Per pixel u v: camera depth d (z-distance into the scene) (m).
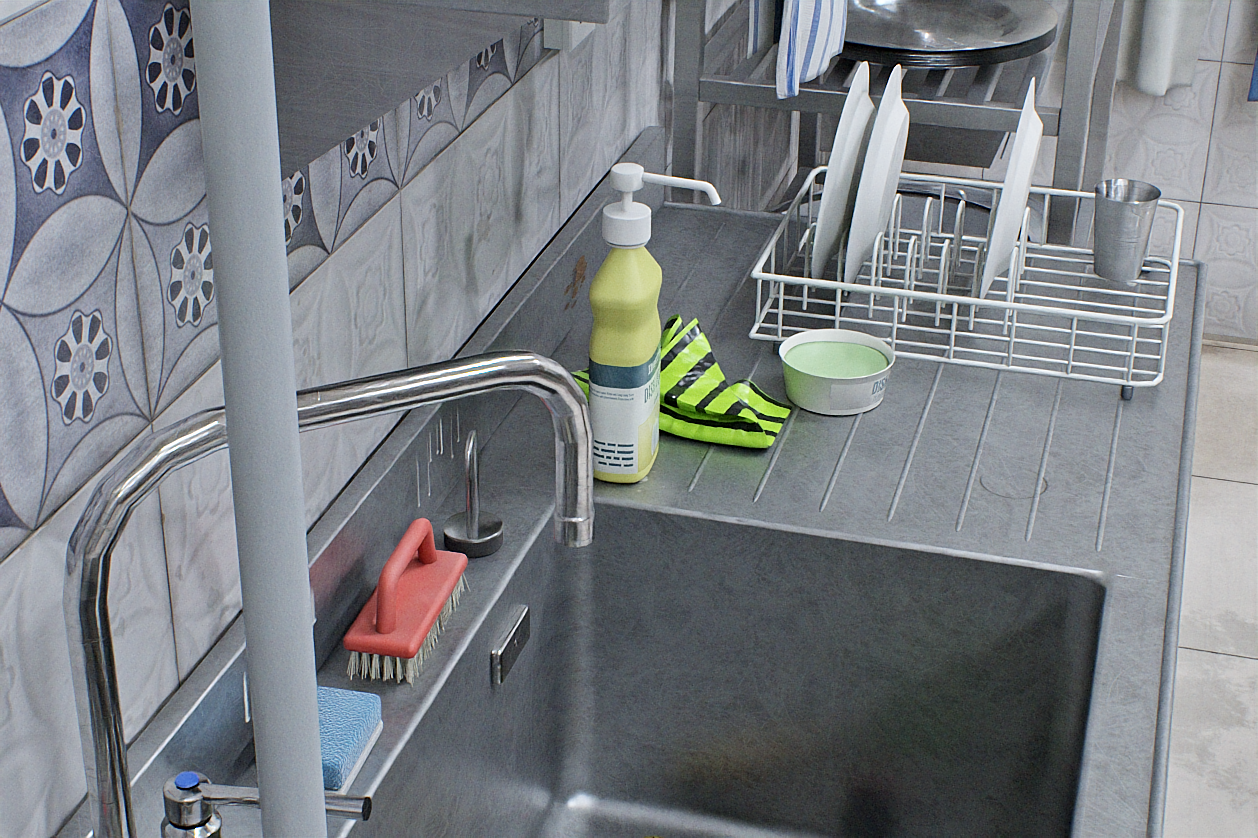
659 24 2.528
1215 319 4.351
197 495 1.443
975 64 2.535
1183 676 3.238
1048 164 4.301
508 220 2.048
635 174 1.807
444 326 1.904
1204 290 2.322
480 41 1.327
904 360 2.158
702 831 2.004
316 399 1.192
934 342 2.199
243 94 0.551
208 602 1.485
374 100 1.366
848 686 1.900
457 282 1.923
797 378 2.038
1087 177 3.361
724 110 2.960
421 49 1.341
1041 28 2.603
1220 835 2.888
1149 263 2.368
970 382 2.113
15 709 1.239
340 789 1.484
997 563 1.801
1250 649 3.309
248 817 1.469
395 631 1.618
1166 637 1.685
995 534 1.839
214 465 1.464
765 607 1.887
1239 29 4.075
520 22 1.314
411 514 1.797
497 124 1.974
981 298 2.184
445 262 1.882
